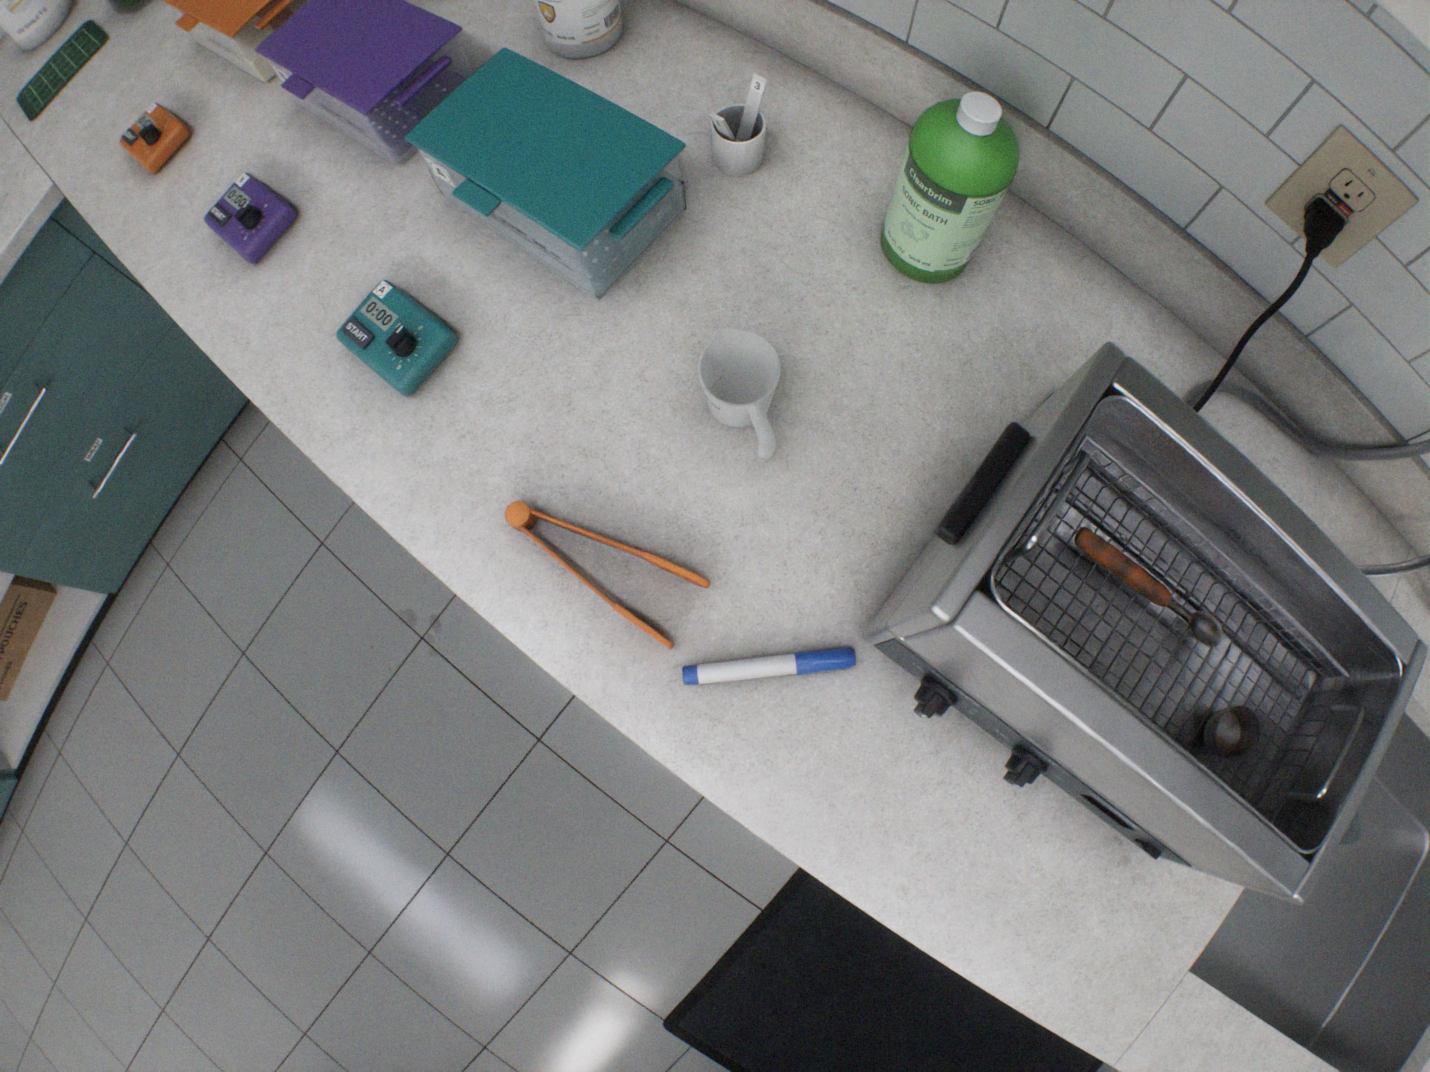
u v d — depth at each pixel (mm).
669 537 688
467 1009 1428
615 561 685
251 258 728
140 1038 1381
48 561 1236
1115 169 633
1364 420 613
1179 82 500
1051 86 601
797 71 777
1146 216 641
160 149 754
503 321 726
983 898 629
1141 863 629
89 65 832
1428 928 724
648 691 665
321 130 777
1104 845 634
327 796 1511
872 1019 1415
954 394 709
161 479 1446
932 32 635
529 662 1561
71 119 811
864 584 679
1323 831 399
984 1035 1401
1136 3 463
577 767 1524
